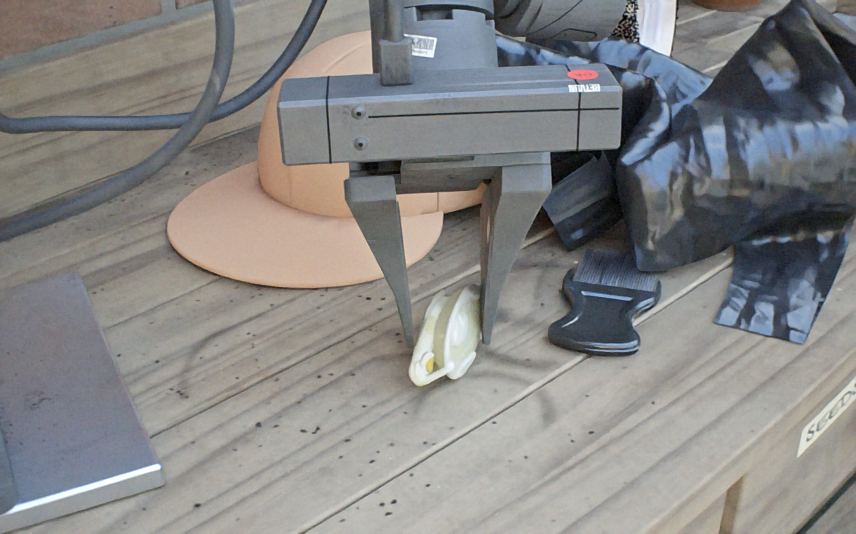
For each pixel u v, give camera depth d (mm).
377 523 424
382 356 530
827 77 575
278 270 593
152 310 574
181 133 393
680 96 718
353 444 470
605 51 715
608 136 381
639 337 521
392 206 432
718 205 555
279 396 503
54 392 486
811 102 566
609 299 555
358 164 504
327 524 424
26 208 696
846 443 595
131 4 732
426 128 375
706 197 552
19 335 531
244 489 444
